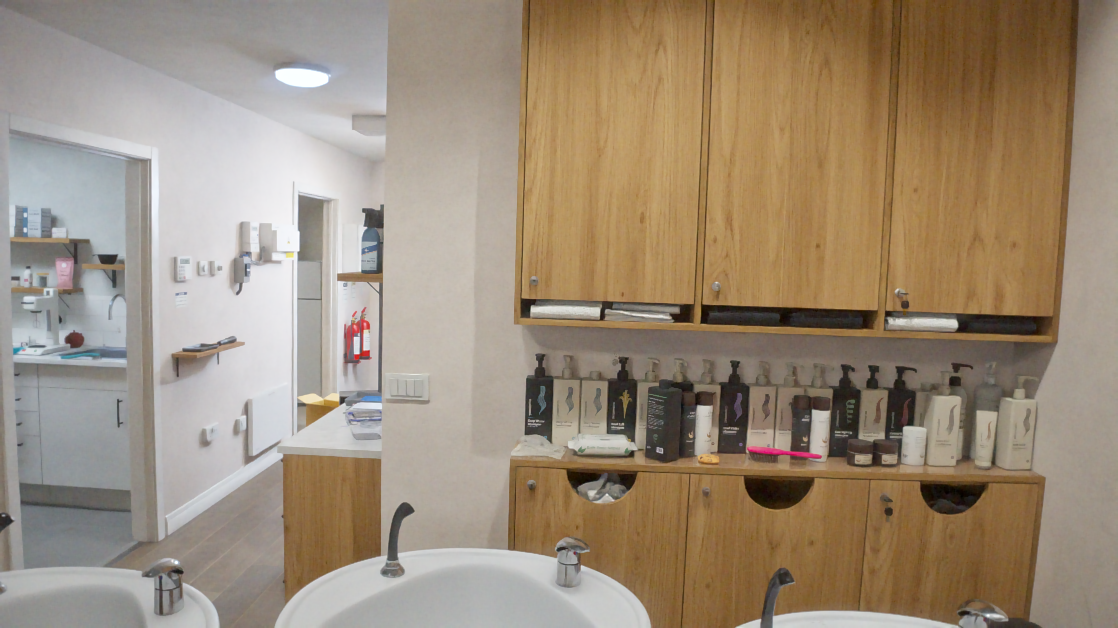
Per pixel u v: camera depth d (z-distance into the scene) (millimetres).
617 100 2115
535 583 1545
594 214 2144
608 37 2102
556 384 2345
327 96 4384
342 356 7046
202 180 4307
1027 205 2086
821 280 2130
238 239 4804
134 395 3848
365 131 5070
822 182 2108
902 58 2069
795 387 2318
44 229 4592
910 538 2173
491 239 2388
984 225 2097
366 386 7883
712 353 2386
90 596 1423
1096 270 1952
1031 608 2171
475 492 2458
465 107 2357
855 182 2104
